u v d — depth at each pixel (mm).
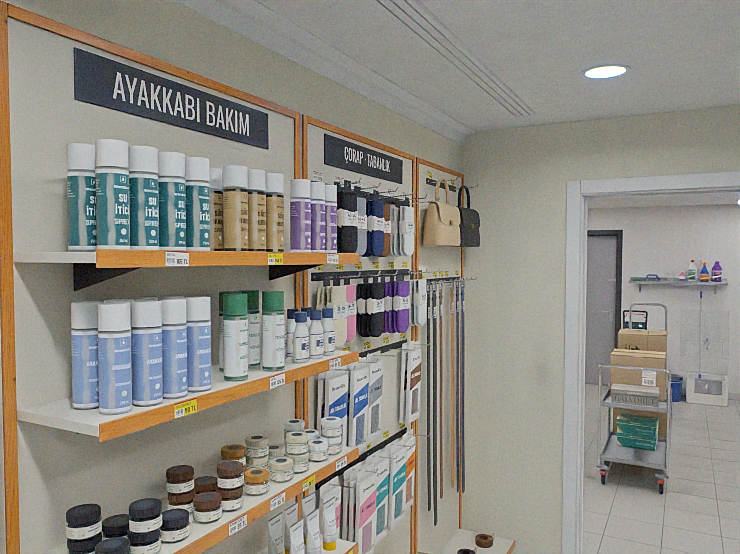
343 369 1908
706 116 2650
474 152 3156
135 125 1274
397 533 2498
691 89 2359
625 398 4540
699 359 7320
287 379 1398
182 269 1402
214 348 1502
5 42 1021
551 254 2987
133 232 1064
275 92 1735
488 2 1557
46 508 1113
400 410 2456
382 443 2345
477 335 3184
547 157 2980
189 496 1267
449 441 3035
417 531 2668
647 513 4074
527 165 3028
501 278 3112
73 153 1035
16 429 1052
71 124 1142
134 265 1004
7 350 1035
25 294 1069
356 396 2030
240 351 1300
